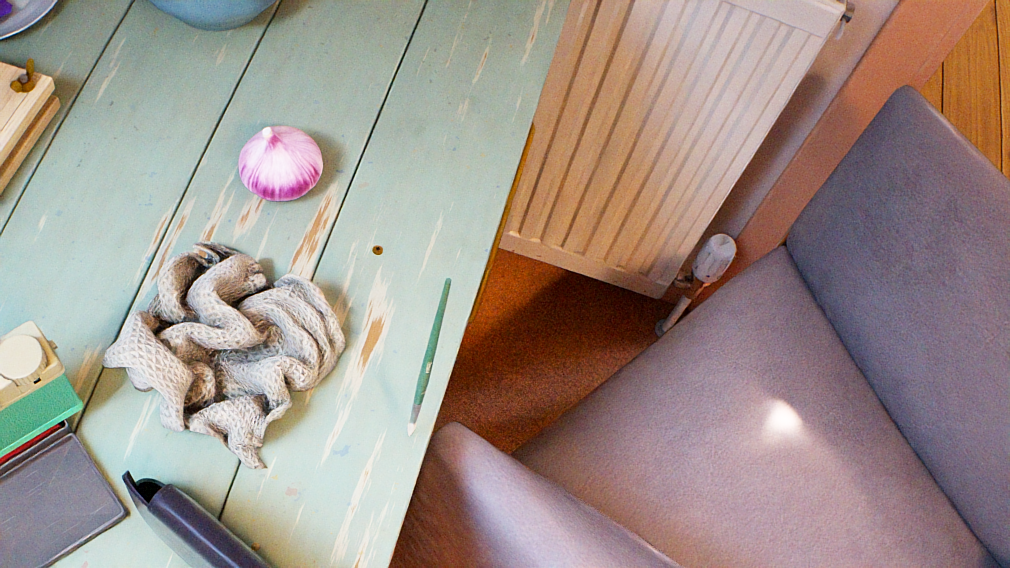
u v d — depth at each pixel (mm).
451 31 789
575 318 1614
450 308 716
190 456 672
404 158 750
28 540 646
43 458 662
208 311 657
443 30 789
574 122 1191
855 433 1043
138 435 674
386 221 733
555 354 1593
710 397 1054
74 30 767
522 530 744
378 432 686
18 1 767
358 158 748
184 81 758
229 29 774
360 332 706
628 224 1344
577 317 1615
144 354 621
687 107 1101
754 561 991
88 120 742
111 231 716
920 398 1002
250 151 700
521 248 1477
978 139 1807
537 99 775
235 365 676
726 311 1123
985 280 897
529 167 1296
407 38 784
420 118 761
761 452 1023
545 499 758
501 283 1622
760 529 998
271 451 677
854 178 990
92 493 658
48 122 733
